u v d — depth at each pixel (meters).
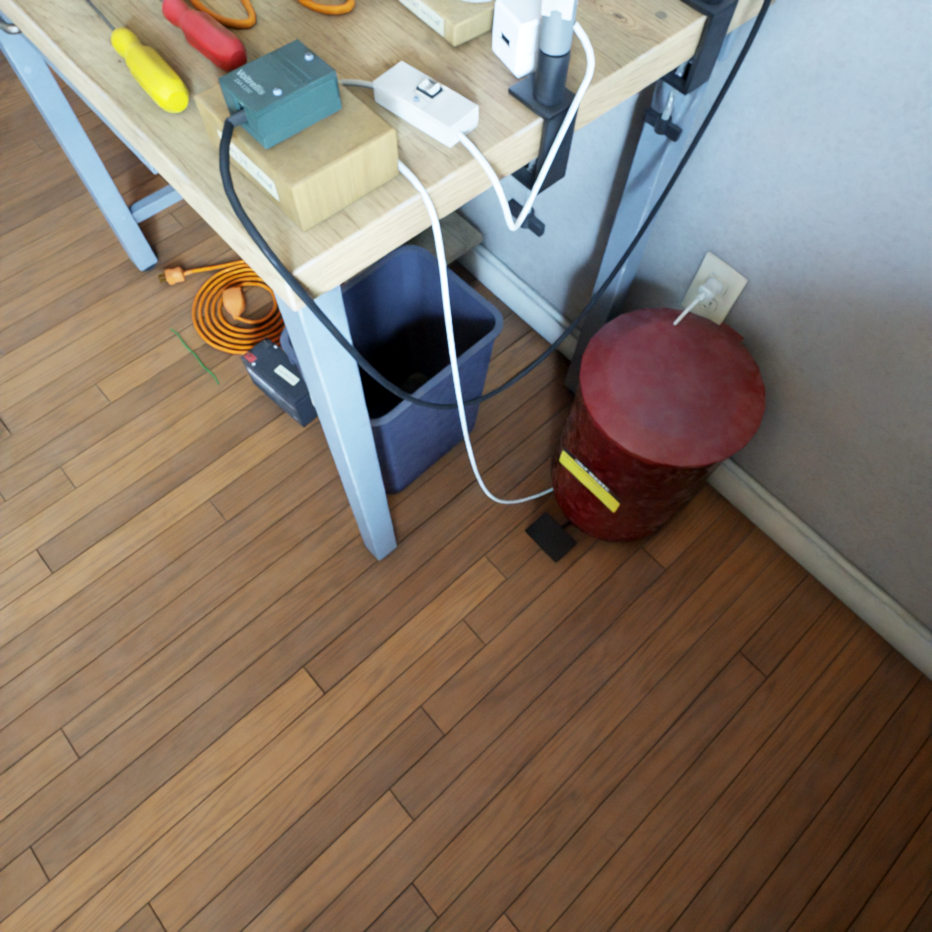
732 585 1.176
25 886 0.954
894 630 1.110
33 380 1.305
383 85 0.512
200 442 1.260
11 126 1.598
